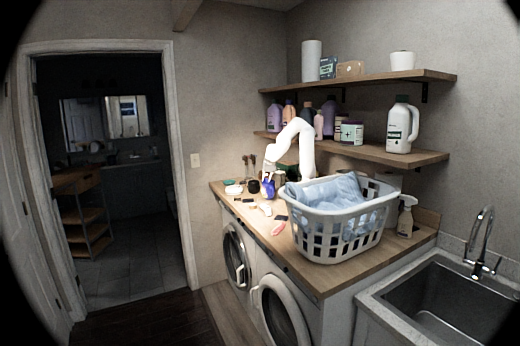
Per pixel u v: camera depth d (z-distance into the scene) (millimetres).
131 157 3806
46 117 3209
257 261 1521
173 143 1857
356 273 910
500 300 806
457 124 1055
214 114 1979
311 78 1639
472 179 1024
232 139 2095
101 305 1920
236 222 1791
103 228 2778
